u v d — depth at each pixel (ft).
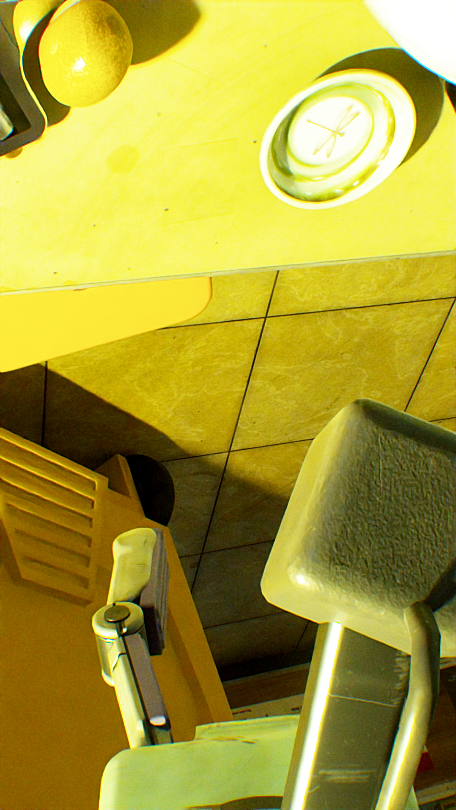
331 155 2.059
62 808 4.230
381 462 0.383
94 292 3.556
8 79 1.687
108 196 2.006
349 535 0.375
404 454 0.385
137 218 2.071
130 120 1.885
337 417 0.401
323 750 0.432
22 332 3.599
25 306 3.508
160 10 1.730
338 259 2.345
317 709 0.427
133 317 3.711
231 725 0.639
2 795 3.998
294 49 1.872
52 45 1.609
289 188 2.050
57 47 1.599
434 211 2.317
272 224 2.198
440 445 0.388
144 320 3.740
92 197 1.996
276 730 0.628
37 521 5.206
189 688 5.616
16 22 1.621
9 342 3.617
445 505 0.382
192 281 3.660
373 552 0.374
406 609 0.365
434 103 2.071
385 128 2.033
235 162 2.036
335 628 0.416
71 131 1.864
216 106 1.918
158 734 0.683
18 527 5.018
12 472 5.218
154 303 3.688
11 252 2.040
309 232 2.250
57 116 1.831
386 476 0.382
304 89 1.858
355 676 0.421
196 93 1.882
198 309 3.777
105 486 5.832
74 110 1.832
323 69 1.926
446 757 9.682
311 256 2.310
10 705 4.355
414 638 0.351
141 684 0.715
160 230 2.115
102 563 5.527
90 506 5.658
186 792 0.576
